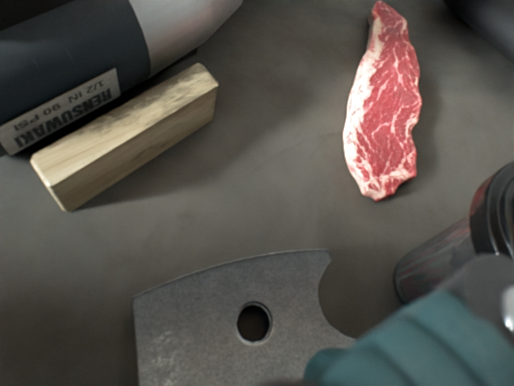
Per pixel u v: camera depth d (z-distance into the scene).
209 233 0.195
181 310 0.159
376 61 0.265
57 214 0.186
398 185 0.229
